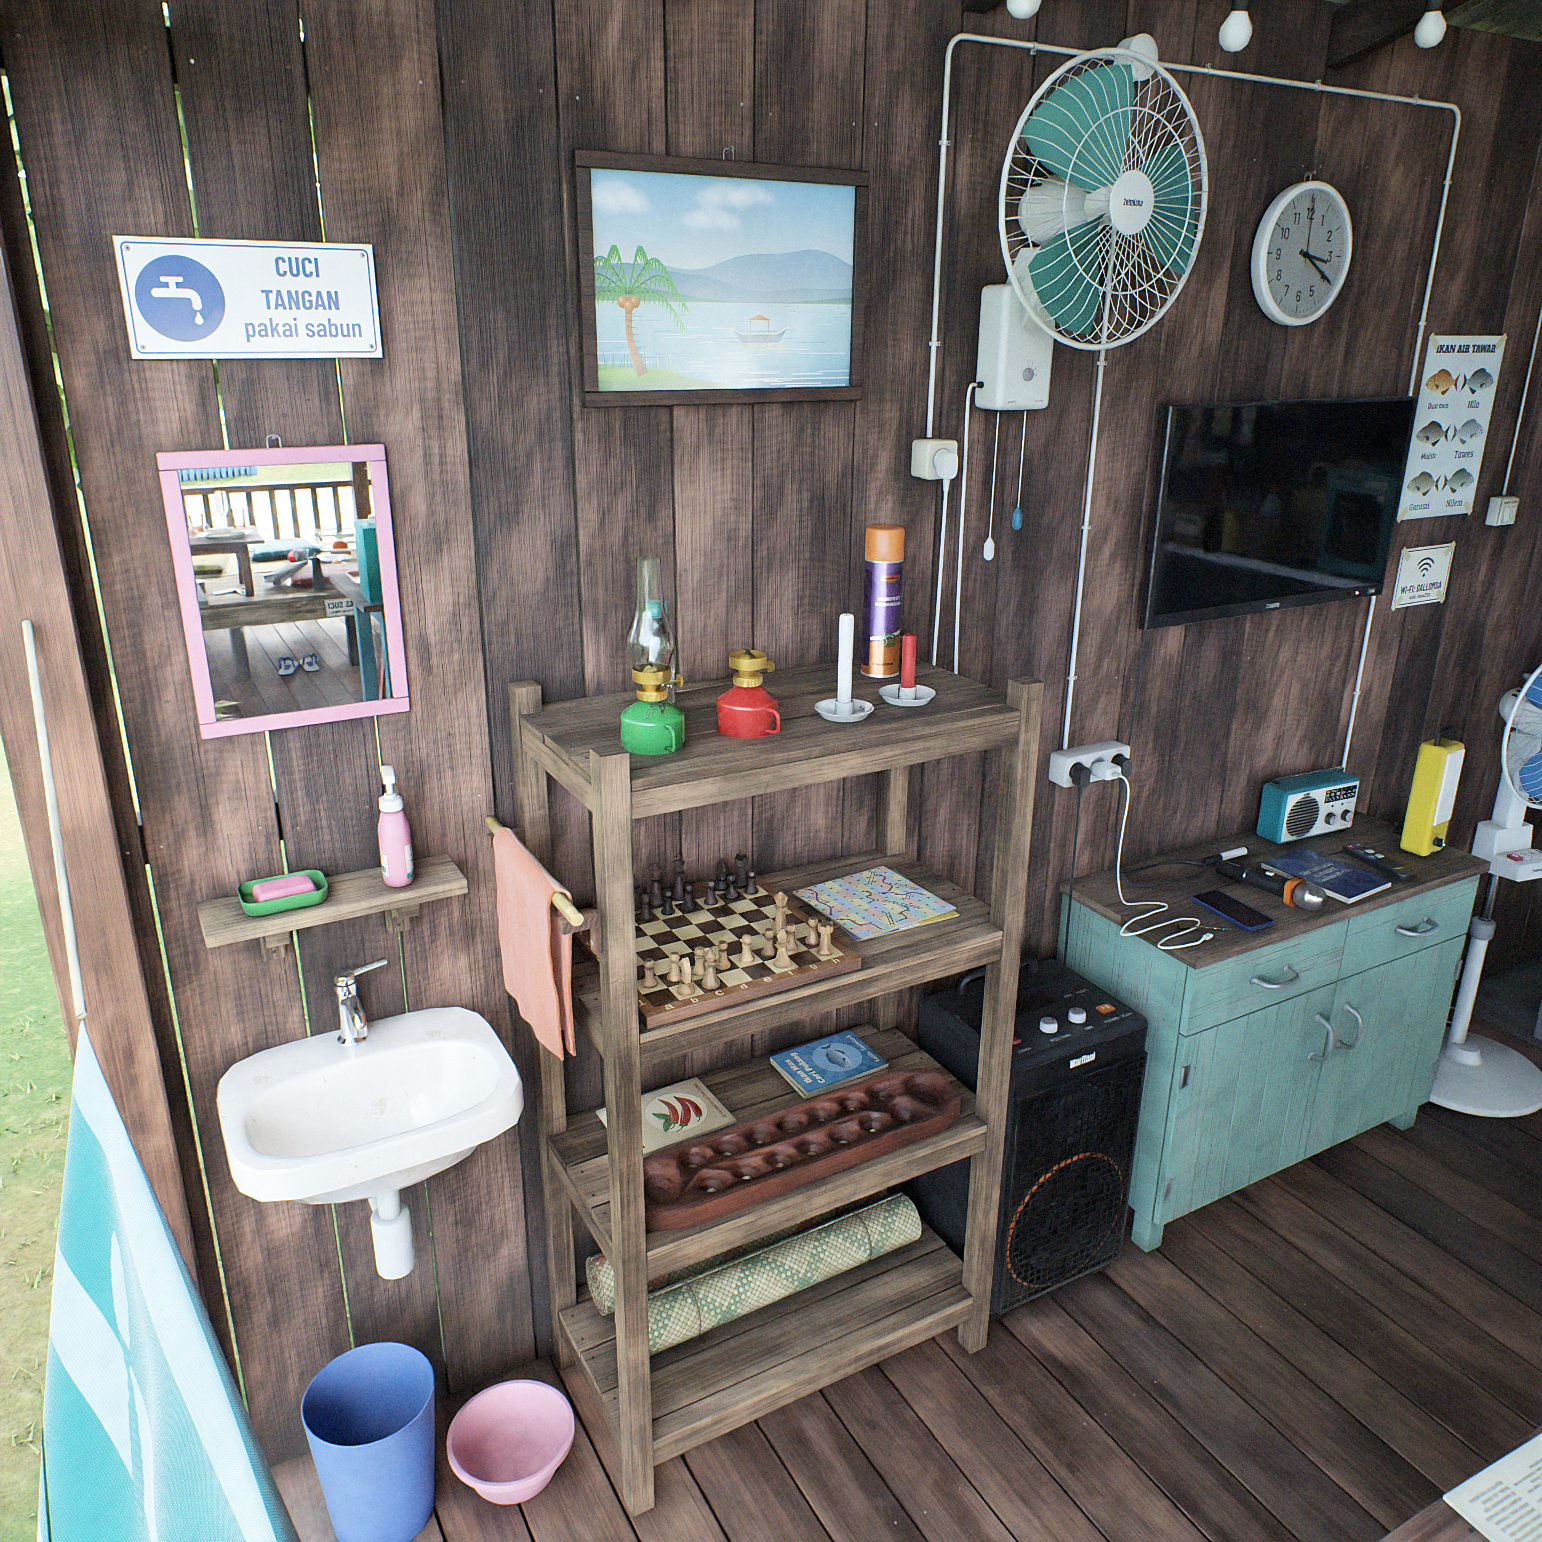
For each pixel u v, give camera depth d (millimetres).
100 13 1377
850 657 1809
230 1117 1682
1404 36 2360
